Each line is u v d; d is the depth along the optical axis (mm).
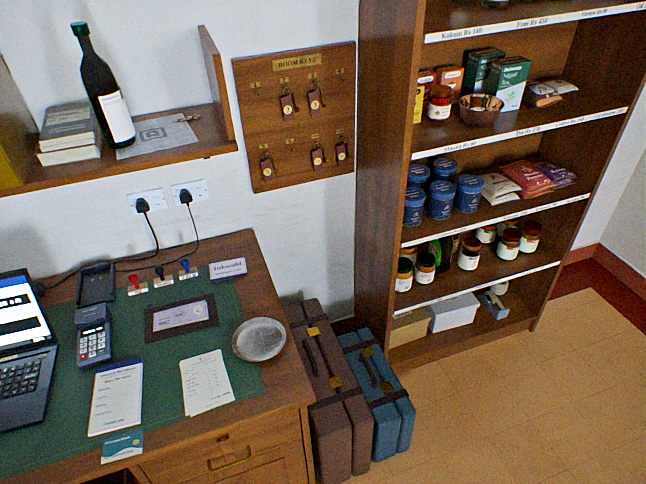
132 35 1070
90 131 972
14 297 1103
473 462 1643
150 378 1094
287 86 1255
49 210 1269
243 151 1359
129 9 1035
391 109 1165
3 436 994
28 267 1357
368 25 1173
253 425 1067
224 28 1128
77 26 868
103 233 1371
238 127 1305
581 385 1864
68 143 976
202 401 1039
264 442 1136
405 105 1087
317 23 1198
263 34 1169
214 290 1315
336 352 1560
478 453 1667
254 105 1257
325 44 1240
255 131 1307
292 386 1063
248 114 1268
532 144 1723
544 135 1700
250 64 1184
